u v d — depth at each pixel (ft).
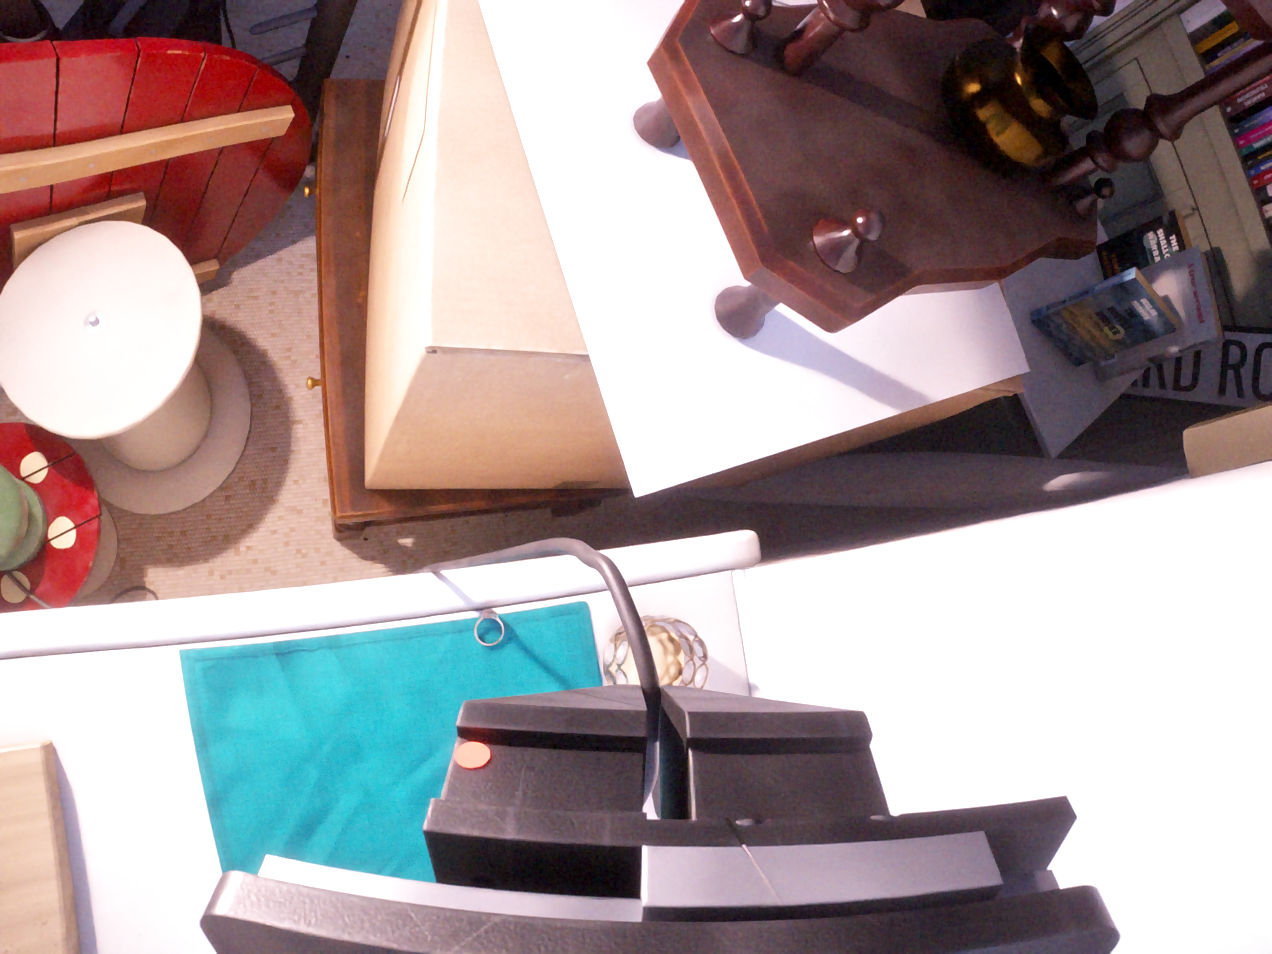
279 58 2.833
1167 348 3.523
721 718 0.322
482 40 1.574
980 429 4.013
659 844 0.253
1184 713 0.773
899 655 1.269
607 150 1.644
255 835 1.213
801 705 0.370
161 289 2.580
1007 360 2.090
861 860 0.245
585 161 1.614
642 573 1.663
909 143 1.544
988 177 1.652
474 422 1.989
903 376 1.884
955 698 1.149
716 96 1.329
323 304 2.956
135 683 1.181
